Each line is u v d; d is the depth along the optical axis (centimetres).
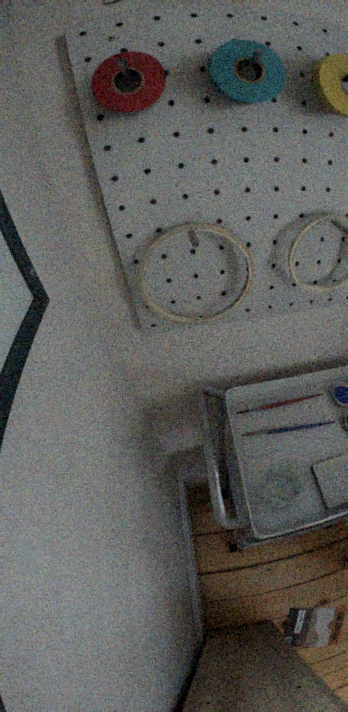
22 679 6.1
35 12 8.1
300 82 19.3
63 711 5.8
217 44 15.9
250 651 47.4
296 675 26.2
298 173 29.1
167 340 52.8
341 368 59.3
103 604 22.1
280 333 54.7
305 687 20.1
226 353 57.4
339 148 25.8
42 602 13.6
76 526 23.7
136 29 13.5
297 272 41.3
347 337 57.9
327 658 54.4
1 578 11.1
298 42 14.6
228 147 26.5
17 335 19.7
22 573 13.3
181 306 44.4
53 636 12.2
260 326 52.6
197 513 114.8
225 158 27.6
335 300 46.4
